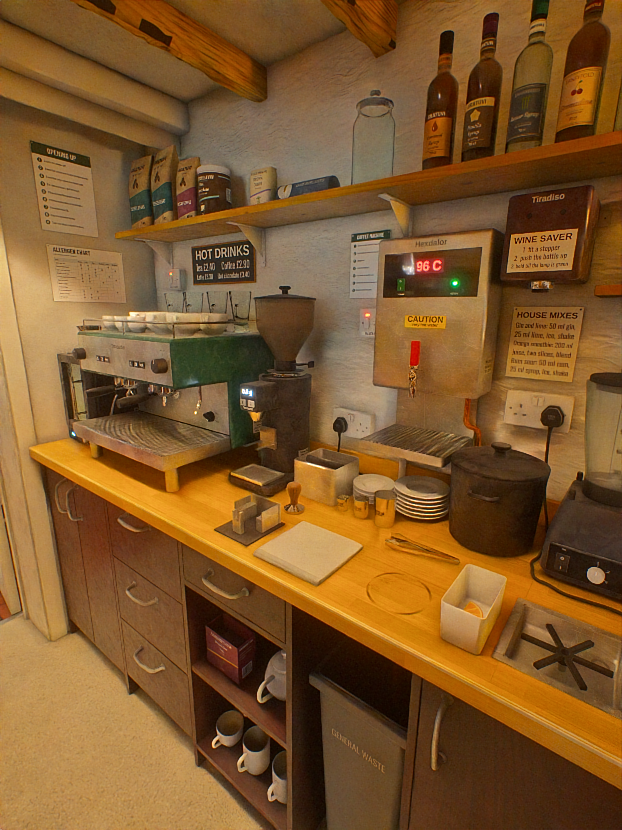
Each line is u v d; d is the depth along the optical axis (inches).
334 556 36.07
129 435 53.24
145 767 52.80
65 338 66.69
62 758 53.74
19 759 53.55
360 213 48.92
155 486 50.80
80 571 65.58
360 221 49.54
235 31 46.76
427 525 42.27
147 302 76.63
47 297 63.77
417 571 34.73
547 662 26.02
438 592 32.15
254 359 54.38
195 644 48.98
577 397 39.35
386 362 45.41
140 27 41.29
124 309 73.47
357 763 38.37
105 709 60.39
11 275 59.75
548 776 24.27
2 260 58.16
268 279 60.13
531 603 30.94
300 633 37.40
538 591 32.41
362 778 38.43
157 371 44.97
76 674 66.11
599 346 37.56
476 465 36.45
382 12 40.68
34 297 62.42
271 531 40.47
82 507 60.06
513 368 42.07
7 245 58.83
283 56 51.36
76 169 63.92
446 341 40.93
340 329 54.19
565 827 24.22
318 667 39.55
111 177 68.23
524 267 34.04
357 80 46.62
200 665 49.04
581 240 31.45
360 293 51.12
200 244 67.77
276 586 33.66
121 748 55.05
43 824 46.84
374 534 40.44
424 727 29.22
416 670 26.59
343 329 53.92
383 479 48.30
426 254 40.44
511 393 41.51
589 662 26.04
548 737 22.07
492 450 40.00
